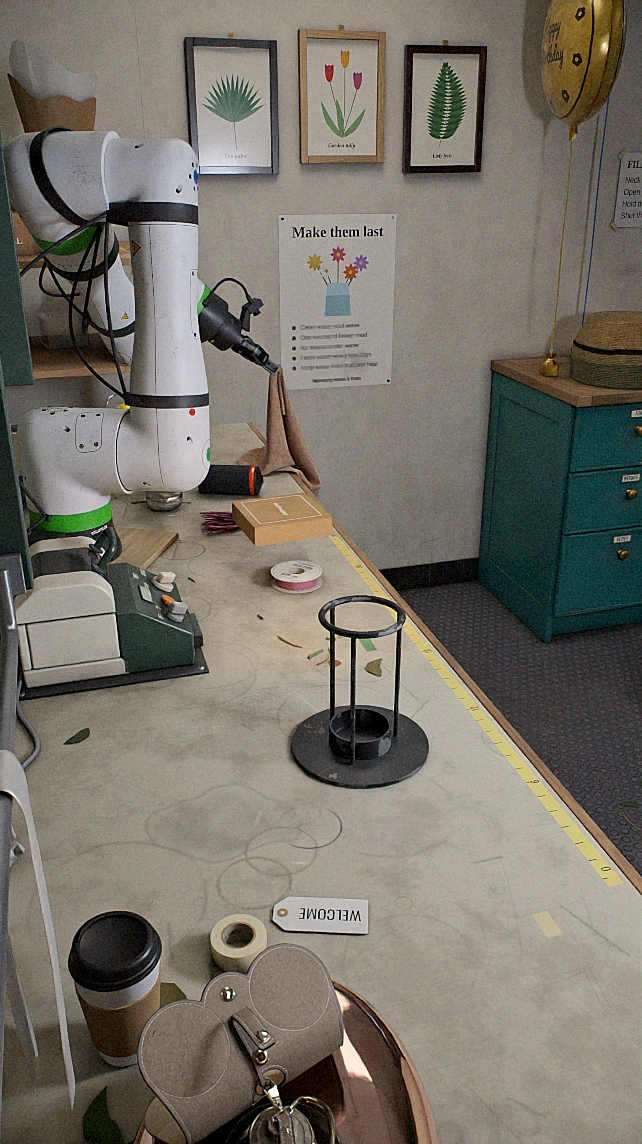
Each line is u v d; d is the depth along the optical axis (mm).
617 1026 703
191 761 1020
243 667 1212
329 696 1145
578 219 3137
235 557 1556
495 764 1012
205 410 1408
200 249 2827
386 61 2762
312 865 867
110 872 860
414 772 995
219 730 1076
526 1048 686
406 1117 539
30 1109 643
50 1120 636
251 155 2752
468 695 1145
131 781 987
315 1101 524
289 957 562
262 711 1114
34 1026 705
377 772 990
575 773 2460
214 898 828
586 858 874
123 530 1642
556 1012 715
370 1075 561
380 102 2785
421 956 766
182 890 838
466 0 2757
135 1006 639
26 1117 638
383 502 3361
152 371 1355
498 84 2882
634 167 3114
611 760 2513
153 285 1328
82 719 1099
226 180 2768
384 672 1199
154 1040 510
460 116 2880
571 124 2721
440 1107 643
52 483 1421
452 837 902
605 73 2483
